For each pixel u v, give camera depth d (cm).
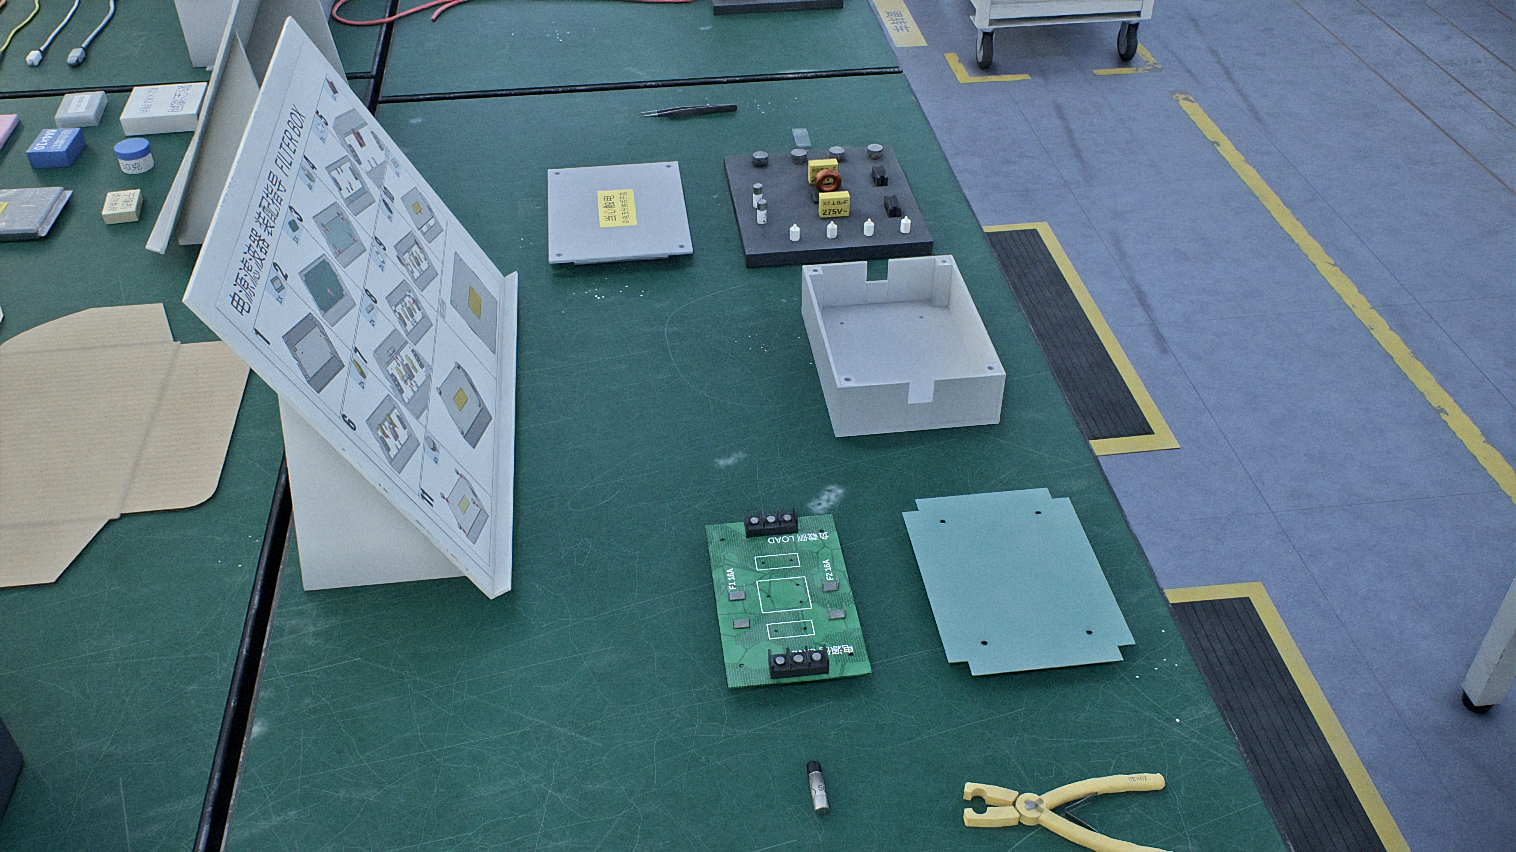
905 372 125.9
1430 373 256.7
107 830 88.3
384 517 101.5
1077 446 118.5
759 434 120.0
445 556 104.8
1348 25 386.5
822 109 170.5
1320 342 264.8
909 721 95.0
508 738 94.0
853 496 113.5
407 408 103.0
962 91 353.6
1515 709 193.9
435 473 102.3
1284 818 178.9
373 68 181.1
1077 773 91.5
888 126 166.8
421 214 123.7
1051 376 126.5
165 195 154.0
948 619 100.7
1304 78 359.0
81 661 99.6
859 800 89.9
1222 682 196.8
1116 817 88.8
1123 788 89.9
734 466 116.6
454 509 102.5
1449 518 225.3
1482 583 213.5
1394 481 232.6
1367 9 395.6
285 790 90.7
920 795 90.2
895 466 116.5
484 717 95.4
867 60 182.0
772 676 95.8
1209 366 258.8
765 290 138.1
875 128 166.4
